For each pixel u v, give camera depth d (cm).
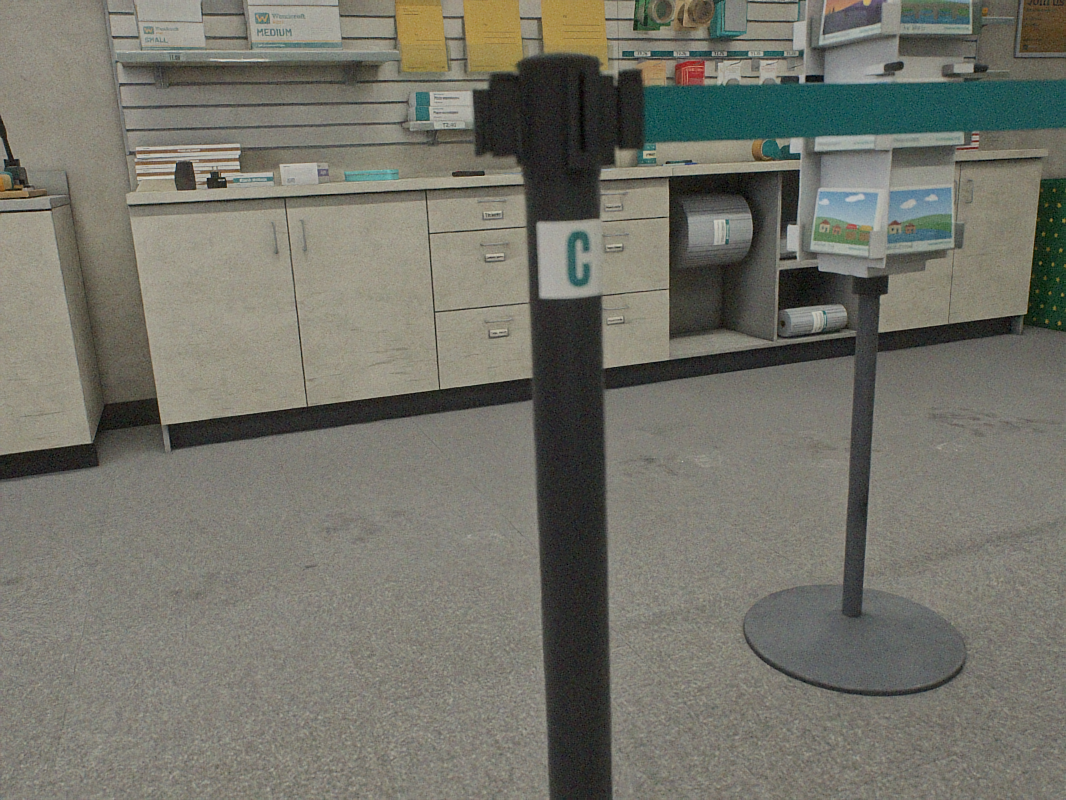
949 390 343.2
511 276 334.4
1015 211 413.4
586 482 78.2
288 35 304.3
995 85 87.8
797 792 132.5
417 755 144.5
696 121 77.5
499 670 167.6
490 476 271.1
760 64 386.4
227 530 238.7
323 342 315.5
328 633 183.6
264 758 145.4
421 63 341.0
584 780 85.7
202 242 294.2
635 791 134.2
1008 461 264.9
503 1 348.7
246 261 300.4
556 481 78.2
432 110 340.2
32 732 154.9
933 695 154.3
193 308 297.8
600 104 73.0
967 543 212.1
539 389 77.1
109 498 266.4
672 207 373.8
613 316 353.1
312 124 338.7
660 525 229.9
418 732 150.3
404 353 326.7
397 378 327.9
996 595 187.3
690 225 364.4
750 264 394.5
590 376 76.1
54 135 311.0
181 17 295.1
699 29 379.6
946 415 312.0
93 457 295.6
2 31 299.0
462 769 140.7
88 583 211.0
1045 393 333.7
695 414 326.1
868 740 143.4
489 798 134.0
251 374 309.3
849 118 82.8
